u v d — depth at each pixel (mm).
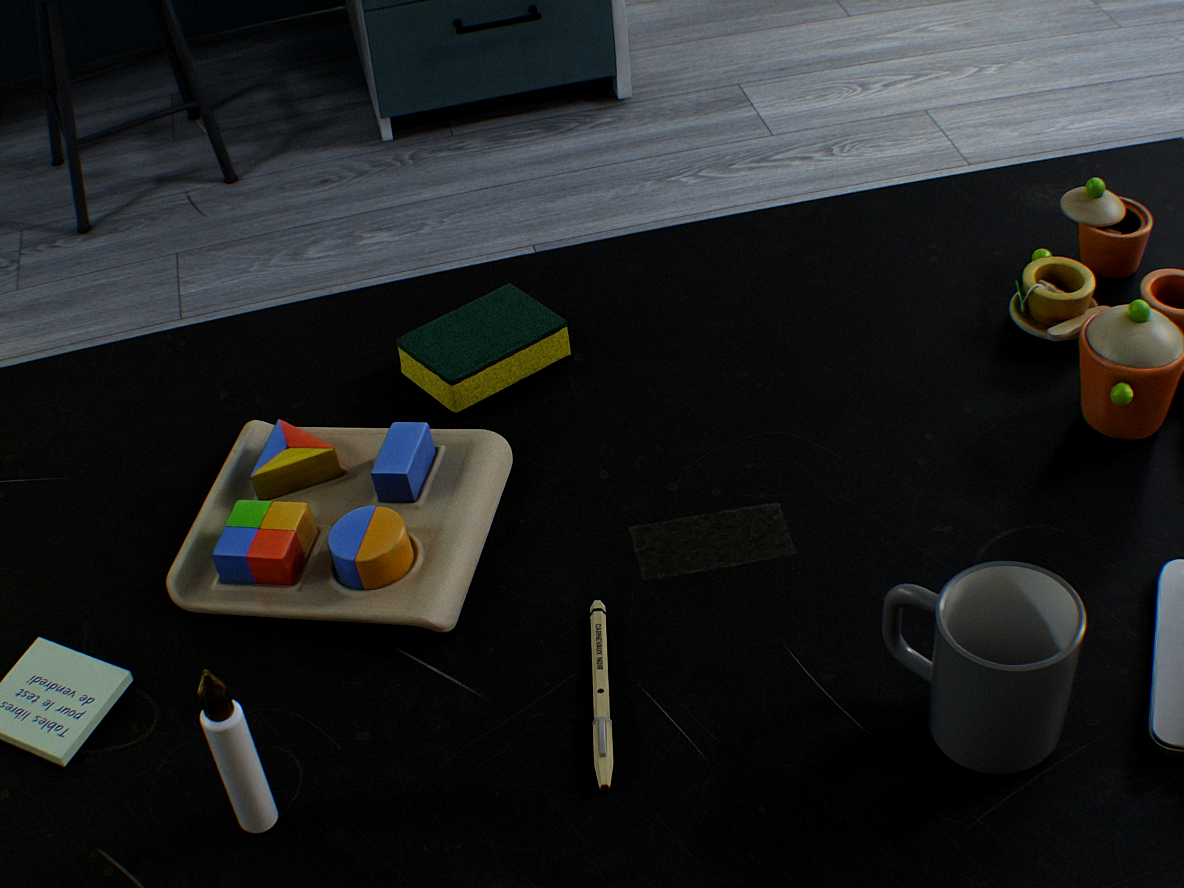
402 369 1217
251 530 1058
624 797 925
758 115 2905
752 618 1018
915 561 1042
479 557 1071
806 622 1012
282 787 946
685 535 1076
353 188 2827
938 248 1291
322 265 2660
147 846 919
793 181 2737
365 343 1255
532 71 2874
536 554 1074
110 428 1204
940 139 2808
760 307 1250
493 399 1193
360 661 1016
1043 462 1100
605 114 2945
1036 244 1287
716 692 977
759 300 1256
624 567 1059
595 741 947
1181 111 2841
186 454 1175
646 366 1208
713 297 1263
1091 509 1063
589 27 2844
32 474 1172
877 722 950
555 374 1209
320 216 2770
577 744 956
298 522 1058
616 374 1203
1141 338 1061
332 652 1023
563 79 2898
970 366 1181
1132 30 3078
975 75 2969
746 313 1246
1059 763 915
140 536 1114
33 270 2733
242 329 1281
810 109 2909
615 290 1279
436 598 1026
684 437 1147
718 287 1272
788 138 2840
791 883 872
